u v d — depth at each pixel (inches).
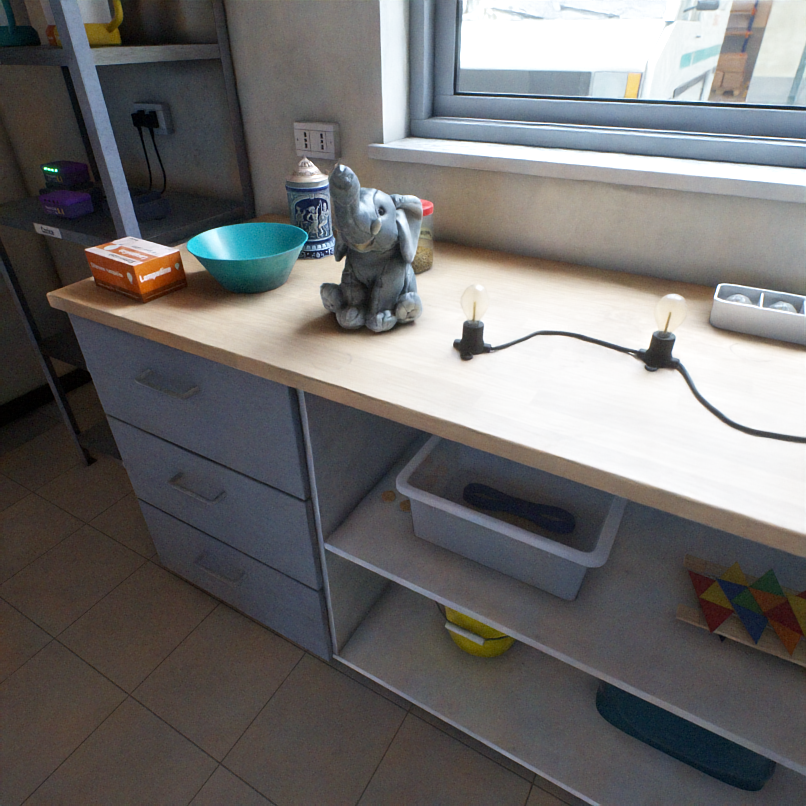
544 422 27.99
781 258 39.36
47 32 51.48
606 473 24.88
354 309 36.08
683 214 41.12
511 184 46.43
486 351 33.98
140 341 40.62
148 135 64.87
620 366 32.52
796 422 27.74
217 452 42.79
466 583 39.64
